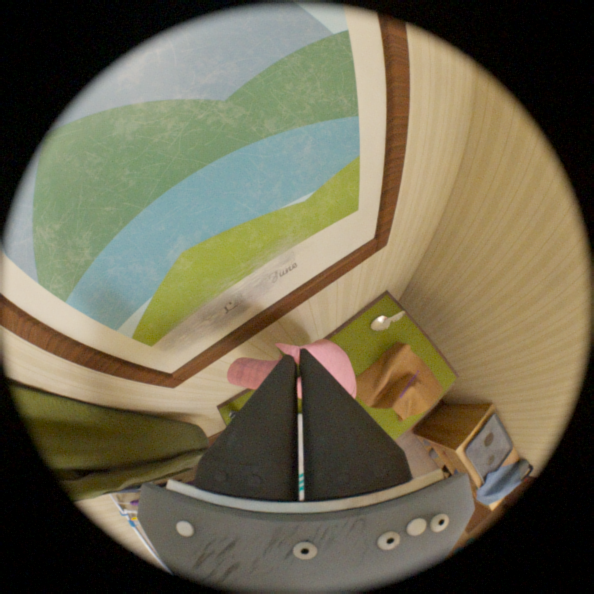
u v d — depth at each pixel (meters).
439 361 0.479
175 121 0.064
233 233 0.156
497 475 0.277
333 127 0.119
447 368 0.463
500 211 0.254
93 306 0.107
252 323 0.265
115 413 0.222
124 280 0.117
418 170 0.235
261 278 0.221
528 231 0.197
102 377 0.173
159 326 0.176
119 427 0.213
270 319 0.281
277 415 0.070
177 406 0.393
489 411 0.488
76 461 0.069
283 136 0.110
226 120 0.081
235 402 0.545
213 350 0.258
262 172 0.127
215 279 0.182
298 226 0.192
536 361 0.251
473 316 0.516
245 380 0.125
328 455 0.052
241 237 0.164
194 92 0.055
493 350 0.457
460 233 0.421
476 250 0.394
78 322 0.101
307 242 0.218
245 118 0.086
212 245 0.152
